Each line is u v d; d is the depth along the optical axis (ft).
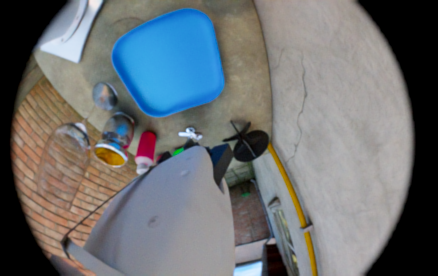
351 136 0.251
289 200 1.416
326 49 0.202
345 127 0.276
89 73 0.413
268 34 0.466
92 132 2.830
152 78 0.612
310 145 0.606
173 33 0.437
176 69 0.609
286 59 0.474
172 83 0.674
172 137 1.059
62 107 1.604
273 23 0.360
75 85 0.405
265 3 0.279
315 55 0.273
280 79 0.653
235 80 0.744
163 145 1.118
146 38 0.415
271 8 0.281
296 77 0.481
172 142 1.111
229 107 0.922
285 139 1.007
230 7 0.358
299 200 1.013
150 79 0.613
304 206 0.890
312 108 0.468
